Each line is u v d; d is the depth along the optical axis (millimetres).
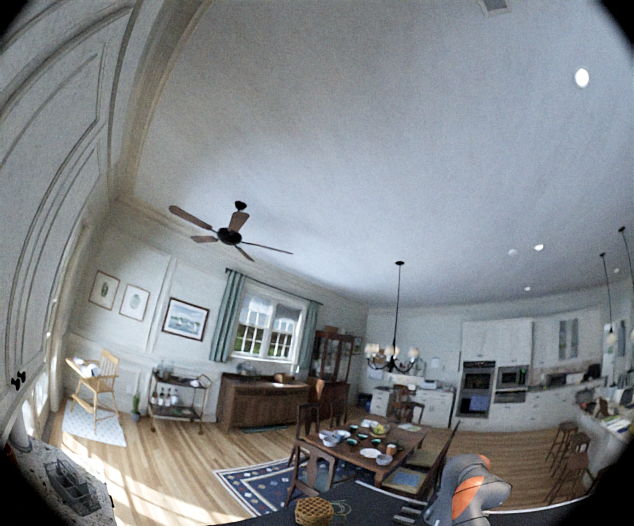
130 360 2155
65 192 392
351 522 522
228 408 2682
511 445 1765
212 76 940
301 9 603
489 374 3549
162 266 2816
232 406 2664
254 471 1709
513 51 474
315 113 1127
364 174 1517
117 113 490
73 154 338
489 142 978
